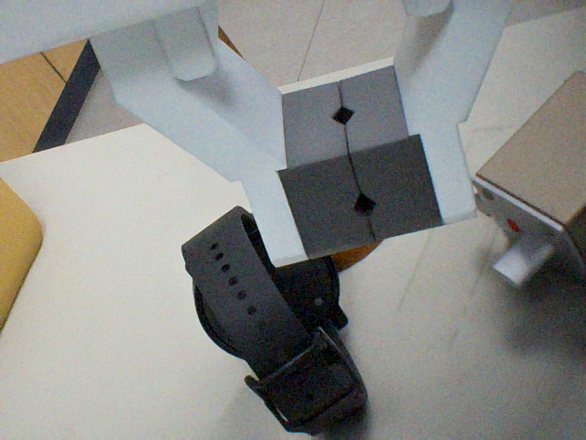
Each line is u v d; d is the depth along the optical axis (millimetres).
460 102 157
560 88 376
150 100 157
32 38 144
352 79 176
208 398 419
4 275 521
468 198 166
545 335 354
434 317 385
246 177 165
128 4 141
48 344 491
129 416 435
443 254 401
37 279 528
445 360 370
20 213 533
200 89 160
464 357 367
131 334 466
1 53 145
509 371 353
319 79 509
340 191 166
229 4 2228
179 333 451
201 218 491
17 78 2070
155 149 544
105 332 476
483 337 367
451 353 371
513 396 346
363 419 373
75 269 516
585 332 346
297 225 169
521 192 356
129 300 481
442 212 168
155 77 155
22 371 489
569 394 335
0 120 2021
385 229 170
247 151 162
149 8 142
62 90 2155
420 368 374
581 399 331
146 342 458
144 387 441
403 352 382
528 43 448
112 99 2235
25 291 527
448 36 151
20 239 531
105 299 490
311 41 1993
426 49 158
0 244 523
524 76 437
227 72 169
